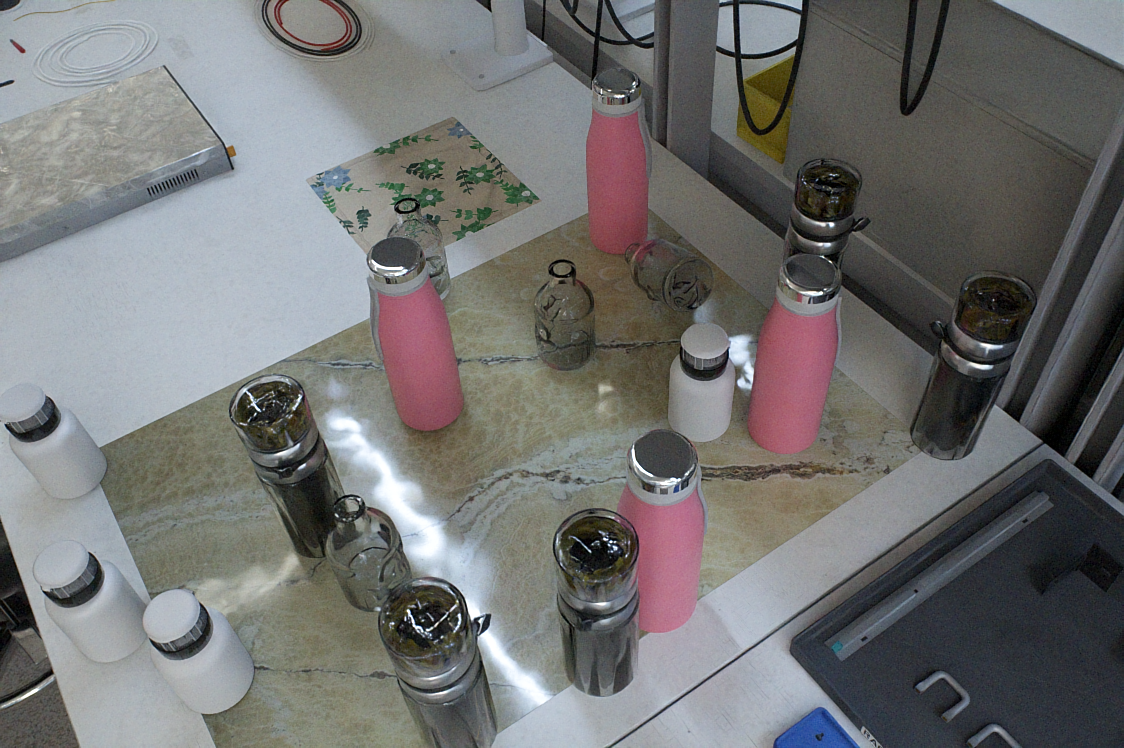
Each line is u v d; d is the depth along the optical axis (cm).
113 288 122.3
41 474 98.1
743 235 122.4
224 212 130.8
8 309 120.8
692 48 124.8
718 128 136.9
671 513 75.3
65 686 88.5
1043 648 85.6
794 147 124.7
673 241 122.2
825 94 115.6
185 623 77.8
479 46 151.5
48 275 124.5
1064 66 100.5
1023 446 99.7
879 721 82.2
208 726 85.2
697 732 82.7
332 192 132.2
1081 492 94.5
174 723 85.7
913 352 108.6
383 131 140.7
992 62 101.7
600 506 97.6
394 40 156.4
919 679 84.3
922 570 91.0
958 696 83.2
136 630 89.1
